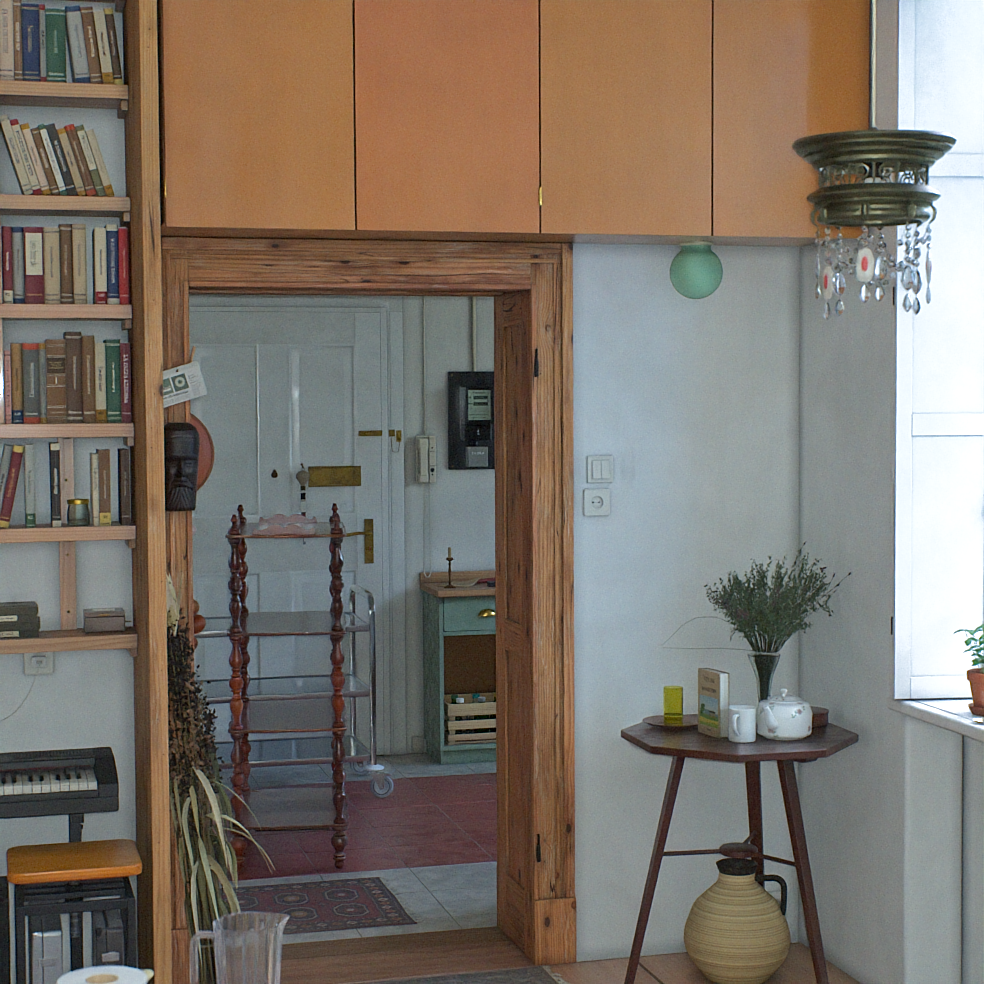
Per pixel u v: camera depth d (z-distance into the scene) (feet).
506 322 19.220
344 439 28.971
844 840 18.388
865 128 17.542
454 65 16.494
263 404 28.606
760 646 18.368
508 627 19.375
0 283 16.485
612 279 18.623
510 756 19.523
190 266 17.476
